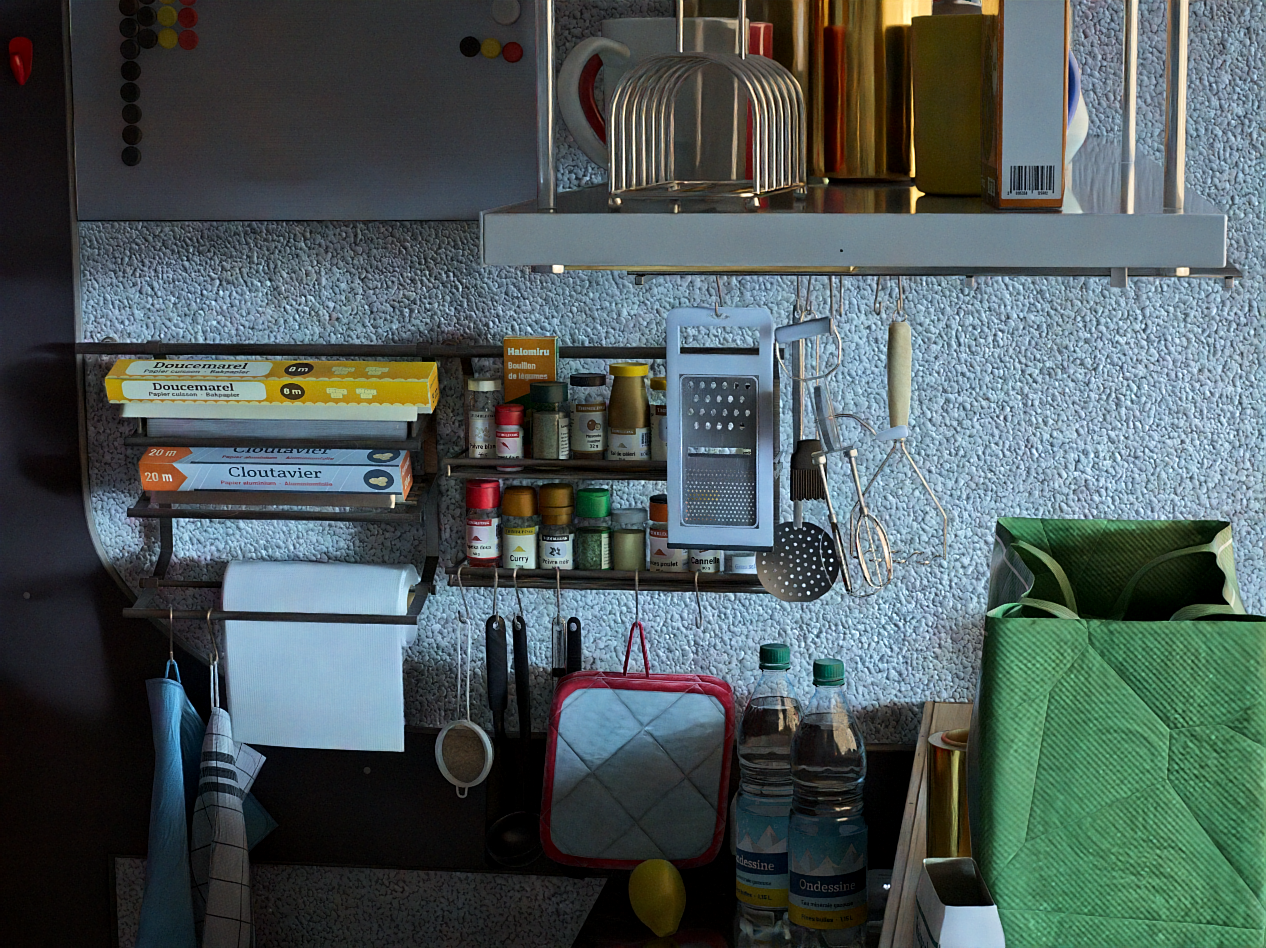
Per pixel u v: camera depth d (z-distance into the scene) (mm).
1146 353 2762
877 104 1540
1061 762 1732
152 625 2984
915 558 2837
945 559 2676
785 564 2714
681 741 2804
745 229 1207
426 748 2953
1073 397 2782
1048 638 1717
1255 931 1722
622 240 1217
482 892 2978
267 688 2870
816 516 2847
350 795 2977
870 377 2814
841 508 2841
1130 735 1722
